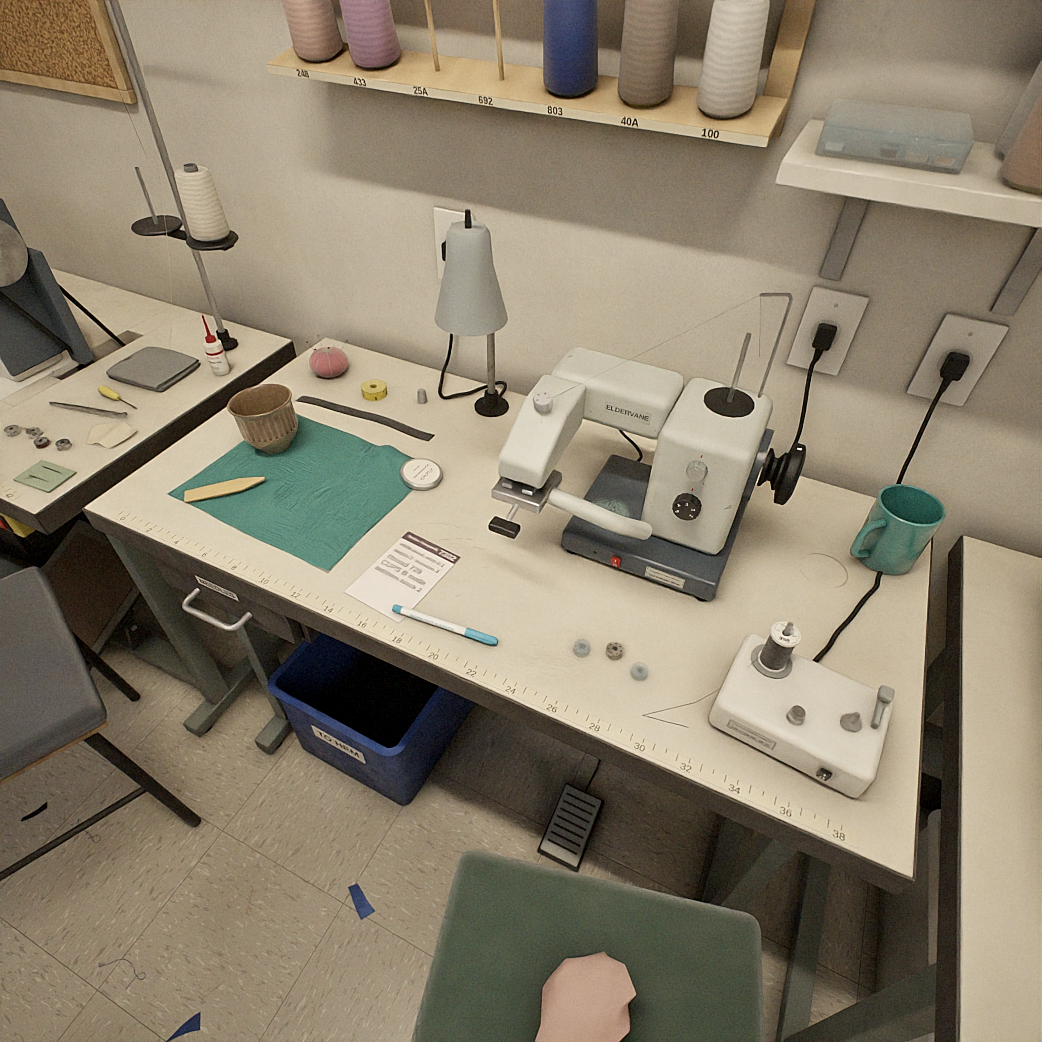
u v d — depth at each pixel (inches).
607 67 31.92
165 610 49.95
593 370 32.28
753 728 26.42
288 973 46.63
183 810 51.20
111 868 51.24
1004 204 23.04
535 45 32.68
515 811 55.01
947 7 25.56
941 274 31.26
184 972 46.55
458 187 39.30
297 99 40.29
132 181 50.90
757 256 34.37
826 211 31.70
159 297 58.54
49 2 43.21
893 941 46.19
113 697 61.69
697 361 39.63
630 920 32.49
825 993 46.46
